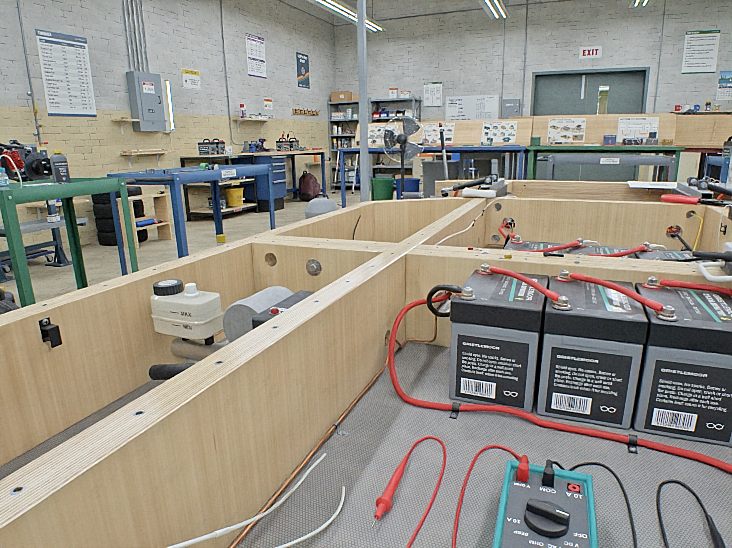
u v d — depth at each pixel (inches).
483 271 33.43
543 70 333.90
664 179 213.41
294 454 23.44
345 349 28.02
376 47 375.13
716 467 22.70
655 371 24.65
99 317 28.74
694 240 61.37
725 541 18.35
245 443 19.52
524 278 29.92
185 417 16.14
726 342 22.92
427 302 31.94
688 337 23.56
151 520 15.02
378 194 282.66
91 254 180.49
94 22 193.30
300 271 40.97
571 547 16.40
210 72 259.77
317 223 53.17
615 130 214.95
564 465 23.41
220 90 268.63
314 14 353.89
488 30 340.81
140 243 198.94
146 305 32.05
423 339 38.11
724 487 21.32
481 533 19.44
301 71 344.76
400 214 69.21
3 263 153.58
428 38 358.27
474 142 237.66
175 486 15.93
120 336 30.29
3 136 165.60
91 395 28.63
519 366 27.49
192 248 186.50
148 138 225.78
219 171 109.41
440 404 28.58
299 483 22.51
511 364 27.65
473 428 26.76
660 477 22.24
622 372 25.33
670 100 308.73
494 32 339.63
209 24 255.09
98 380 29.01
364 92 167.58
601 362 25.63
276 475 22.02
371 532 19.67
